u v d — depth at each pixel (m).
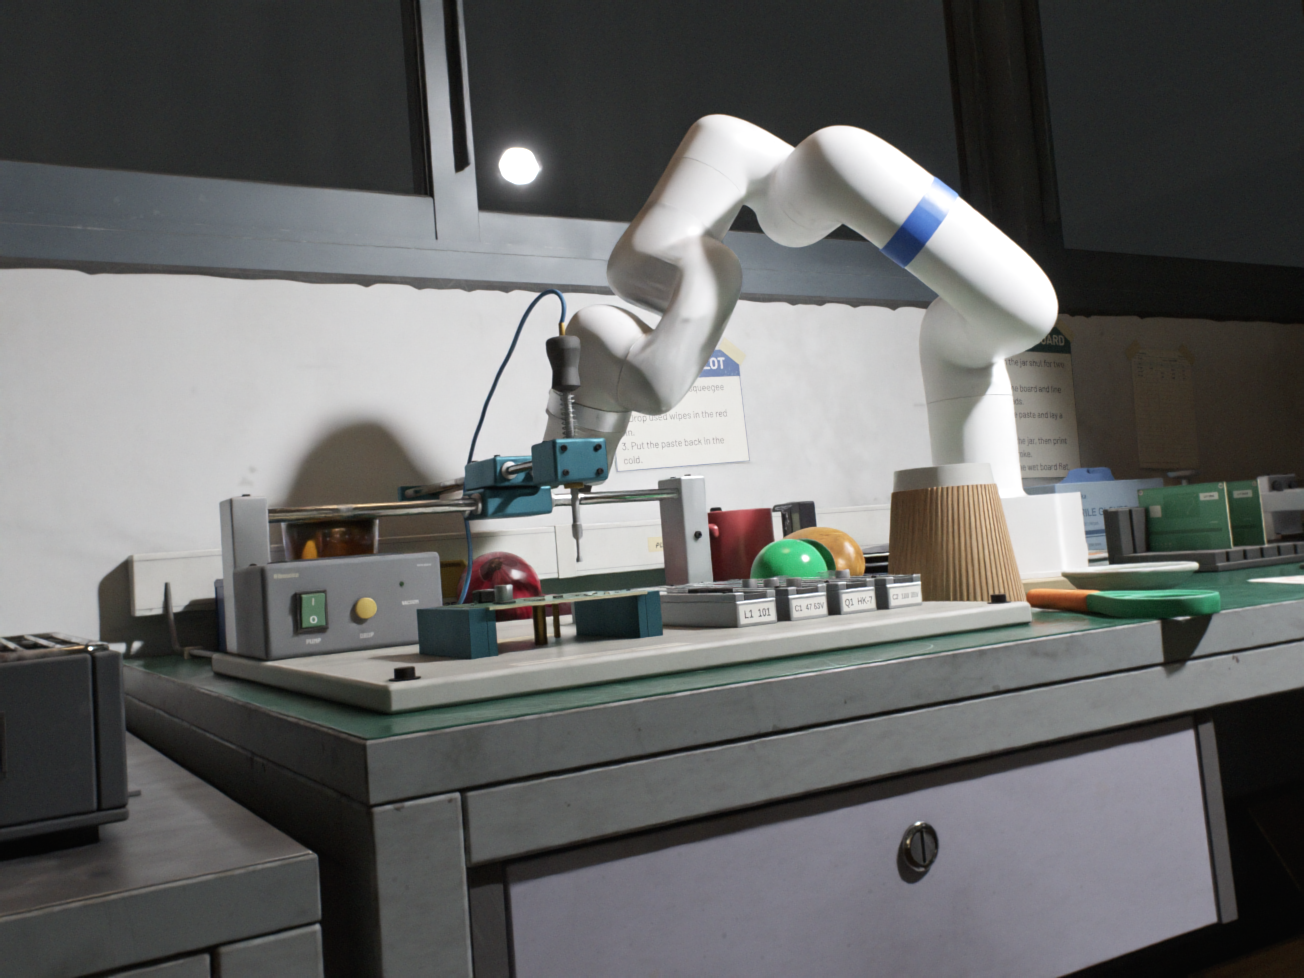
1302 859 1.800
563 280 1.457
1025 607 0.755
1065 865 0.675
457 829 0.494
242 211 1.284
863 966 0.598
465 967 0.490
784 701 0.582
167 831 0.527
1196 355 2.054
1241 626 0.764
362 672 0.624
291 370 1.279
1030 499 1.091
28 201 1.182
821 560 1.001
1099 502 1.694
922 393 1.730
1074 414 1.883
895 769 0.614
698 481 1.055
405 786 0.485
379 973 0.473
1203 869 0.732
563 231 1.520
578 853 0.528
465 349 1.381
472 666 0.607
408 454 1.334
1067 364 1.887
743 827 0.572
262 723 0.627
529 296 1.429
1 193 1.171
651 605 0.711
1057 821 0.675
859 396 1.670
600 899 0.531
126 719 1.081
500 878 0.508
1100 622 0.730
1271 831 1.807
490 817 0.503
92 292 1.189
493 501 0.952
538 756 0.515
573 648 0.669
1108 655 0.700
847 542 1.342
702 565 1.048
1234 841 1.969
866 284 1.700
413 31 1.421
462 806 0.499
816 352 1.640
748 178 1.106
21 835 0.496
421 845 0.486
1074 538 1.098
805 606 0.750
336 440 1.295
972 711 0.644
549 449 0.864
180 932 0.439
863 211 1.018
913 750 0.621
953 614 0.725
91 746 0.512
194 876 0.445
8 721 0.498
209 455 1.228
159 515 1.198
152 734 0.954
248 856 0.466
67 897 0.428
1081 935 0.675
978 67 1.917
